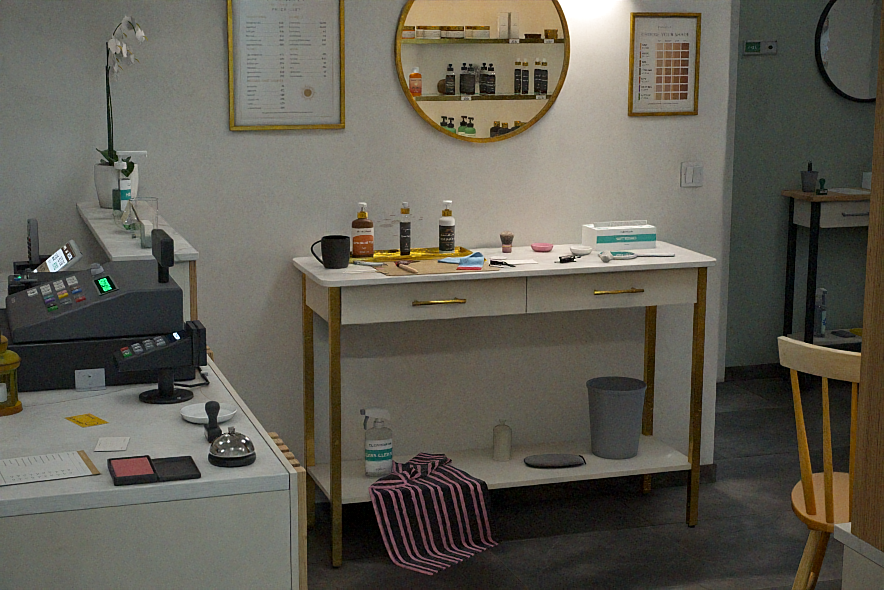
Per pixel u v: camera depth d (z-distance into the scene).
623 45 5.010
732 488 5.352
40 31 4.419
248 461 2.597
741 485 5.386
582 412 5.209
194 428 2.824
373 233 4.719
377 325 4.915
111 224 4.065
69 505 2.447
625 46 5.013
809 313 6.678
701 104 5.140
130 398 3.038
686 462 4.916
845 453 5.783
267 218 4.735
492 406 5.097
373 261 4.675
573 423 5.206
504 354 5.077
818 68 6.756
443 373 5.019
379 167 4.820
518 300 4.599
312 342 4.780
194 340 3.001
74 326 3.100
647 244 4.980
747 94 6.667
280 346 4.823
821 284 6.965
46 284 3.420
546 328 5.108
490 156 4.933
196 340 3.002
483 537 4.764
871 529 2.904
